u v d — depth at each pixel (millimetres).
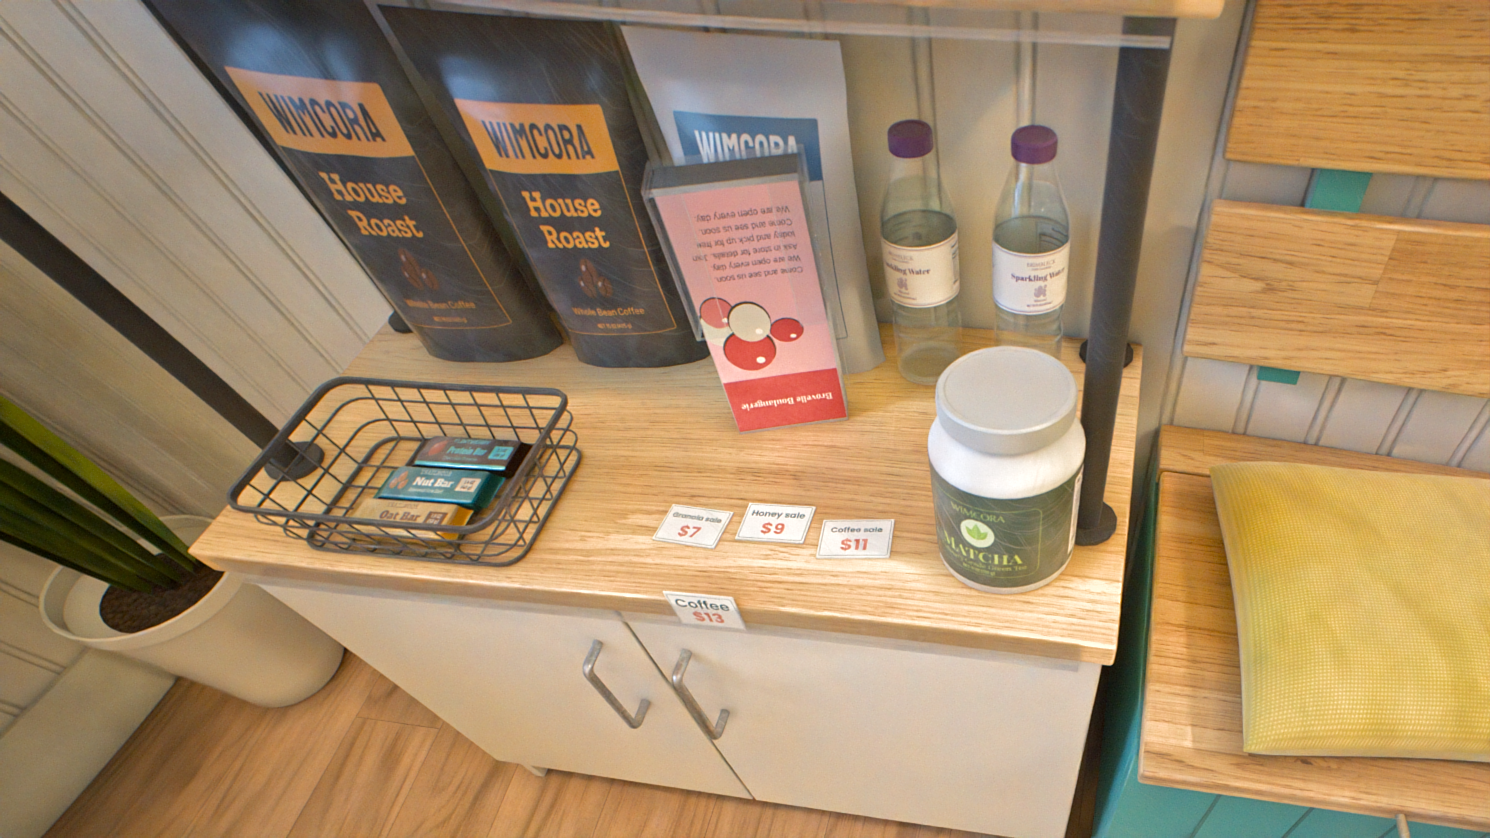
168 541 1010
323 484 646
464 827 1086
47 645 1074
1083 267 642
